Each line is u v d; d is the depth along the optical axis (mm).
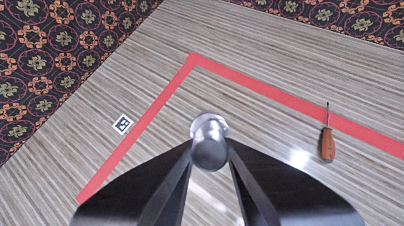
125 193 53
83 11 481
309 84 446
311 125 403
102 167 443
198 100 479
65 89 539
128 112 500
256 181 56
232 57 521
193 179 396
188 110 471
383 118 385
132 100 515
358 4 418
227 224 350
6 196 454
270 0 533
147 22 653
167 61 556
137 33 636
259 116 432
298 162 376
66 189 435
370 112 394
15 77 427
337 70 449
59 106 548
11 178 473
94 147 471
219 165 86
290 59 486
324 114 409
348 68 447
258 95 456
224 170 393
